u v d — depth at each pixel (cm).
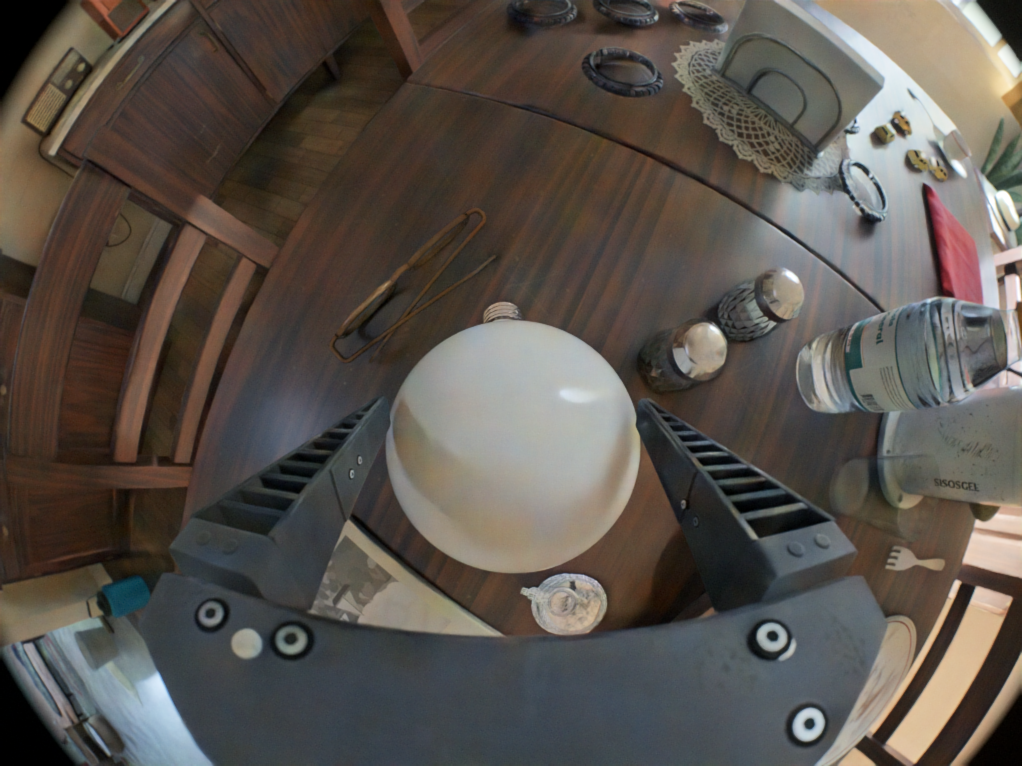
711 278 26.6
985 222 26.9
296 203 111.5
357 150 28.8
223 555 6.0
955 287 25.4
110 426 82.7
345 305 27.2
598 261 27.0
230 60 67.1
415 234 27.6
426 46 47.2
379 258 27.5
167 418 104.9
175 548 5.7
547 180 27.8
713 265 26.7
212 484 26.0
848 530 24.0
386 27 38.4
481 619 24.5
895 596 22.5
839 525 24.1
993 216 59.1
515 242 27.3
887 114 29.0
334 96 117.3
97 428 76.0
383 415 14.9
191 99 64.0
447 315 26.8
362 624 5.1
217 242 110.5
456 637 5.0
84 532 69.2
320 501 9.3
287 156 114.5
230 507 7.6
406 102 29.3
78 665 85.8
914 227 26.9
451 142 28.5
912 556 22.1
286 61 88.2
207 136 79.4
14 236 32.9
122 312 89.8
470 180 28.0
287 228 110.5
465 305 26.9
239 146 95.2
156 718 85.7
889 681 19.7
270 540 6.8
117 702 84.3
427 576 24.9
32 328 14.1
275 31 73.7
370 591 24.1
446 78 29.6
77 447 66.7
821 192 27.4
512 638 5.1
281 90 96.0
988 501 11.7
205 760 83.1
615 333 26.4
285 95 99.9
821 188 27.3
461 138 28.5
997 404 11.8
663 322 26.4
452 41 30.3
